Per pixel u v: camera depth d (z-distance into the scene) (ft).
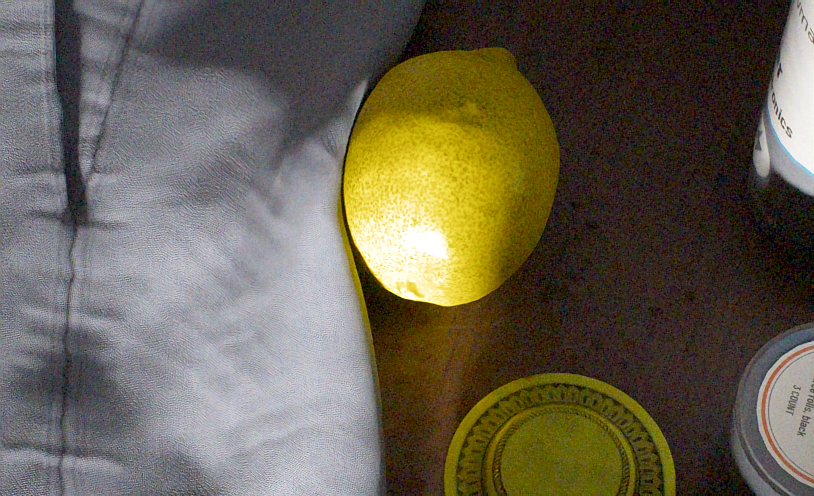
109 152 2.441
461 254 2.203
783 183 2.293
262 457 2.237
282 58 2.475
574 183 2.454
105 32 2.519
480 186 2.195
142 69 2.497
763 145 2.309
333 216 2.233
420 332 2.371
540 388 2.317
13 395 2.273
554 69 2.525
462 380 2.343
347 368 2.211
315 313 2.223
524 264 2.407
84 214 2.402
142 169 2.427
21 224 2.362
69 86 2.477
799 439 2.105
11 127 2.420
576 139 2.481
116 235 2.396
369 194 2.215
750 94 2.505
